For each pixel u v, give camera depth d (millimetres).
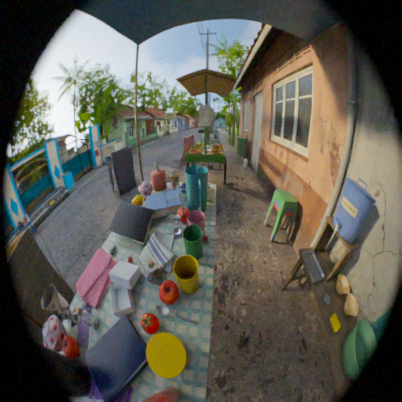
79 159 3917
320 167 811
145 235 476
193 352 200
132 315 248
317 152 831
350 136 314
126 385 76
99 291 249
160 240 502
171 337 180
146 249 439
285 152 1589
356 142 279
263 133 2488
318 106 640
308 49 401
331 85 354
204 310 299
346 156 399
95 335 143
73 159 3431
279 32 668
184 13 370
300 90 918
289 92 1198
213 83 1794
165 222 599
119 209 516
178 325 258
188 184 578
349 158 389
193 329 253
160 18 355
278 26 366
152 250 440
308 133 1000
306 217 1091
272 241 1437
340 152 488
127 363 121
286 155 1566
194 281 304
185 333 241
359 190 233
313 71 505
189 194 602
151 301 301
